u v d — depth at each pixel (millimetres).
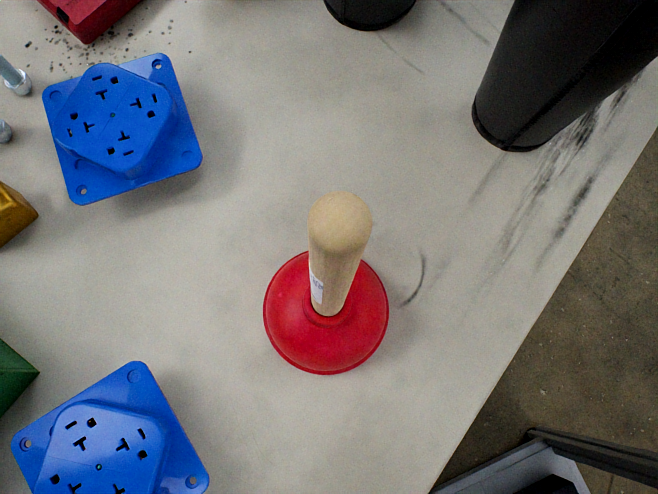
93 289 452
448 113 497
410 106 497
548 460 1262
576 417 1431
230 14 513
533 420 1426
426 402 440
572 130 497
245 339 447
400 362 446
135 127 432
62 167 443
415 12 519
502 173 486
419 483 426
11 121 482
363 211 185
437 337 452
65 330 444
